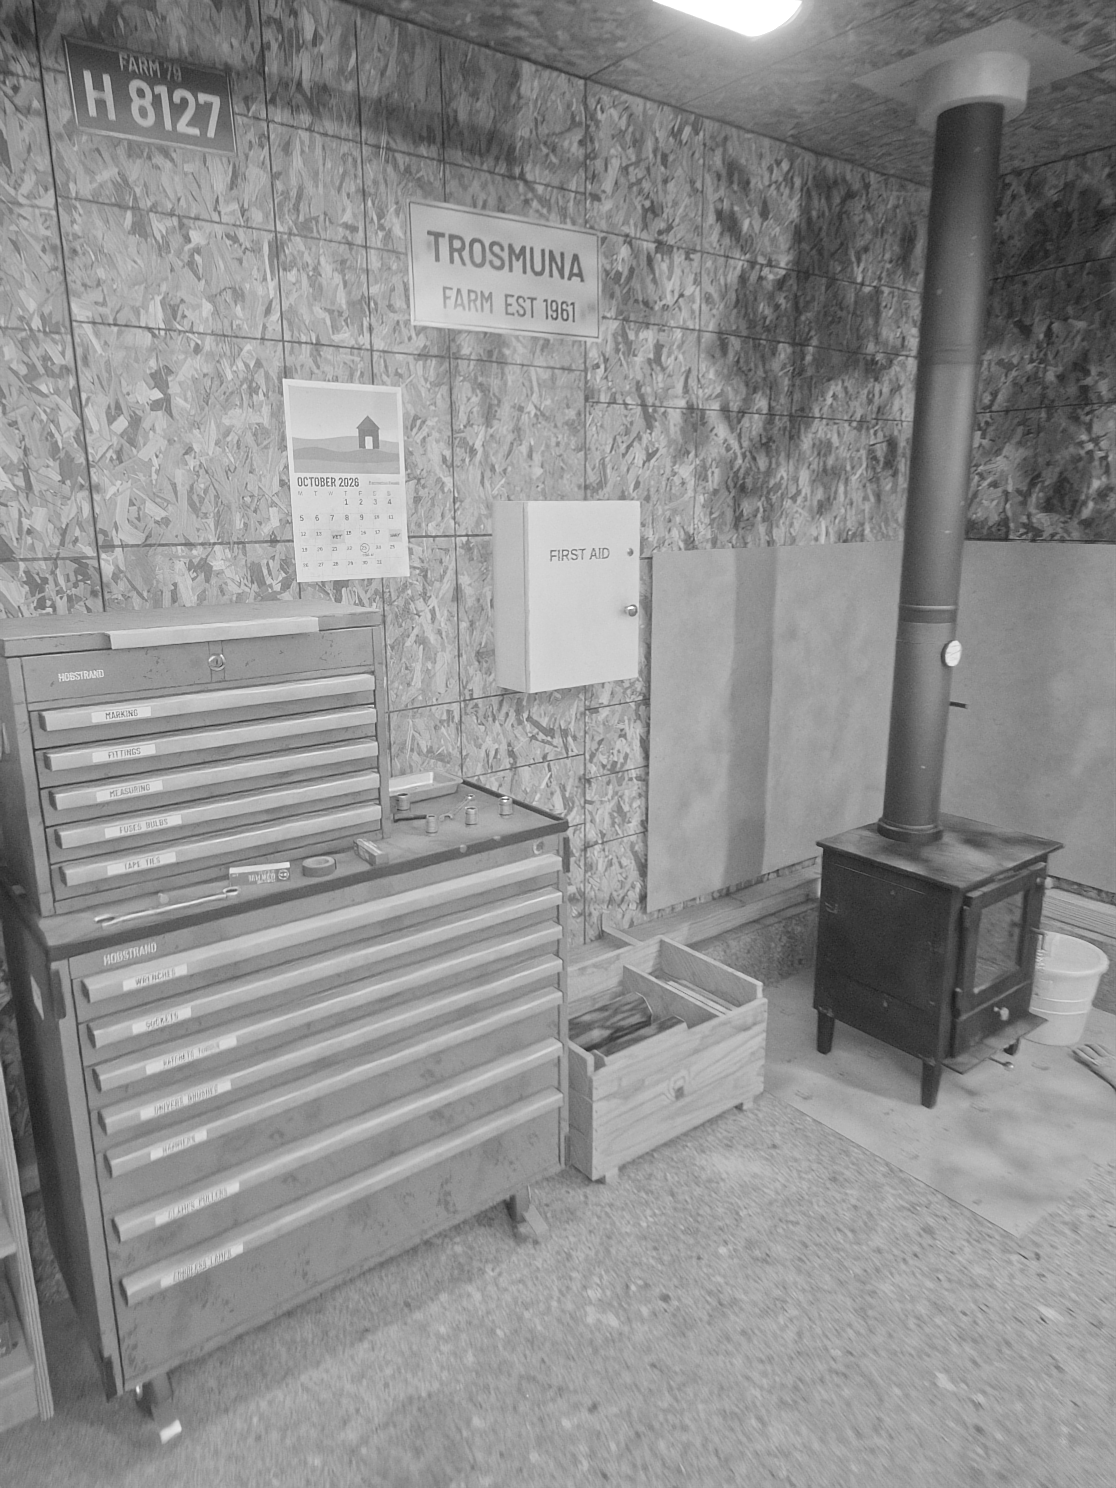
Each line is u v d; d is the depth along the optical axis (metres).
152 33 1.827
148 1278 1.613
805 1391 1.819
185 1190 1.642
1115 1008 3.129
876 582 3.423
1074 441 3.083
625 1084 2.343
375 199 2.136
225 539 2.076
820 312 3.046
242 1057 1.676
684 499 2.847
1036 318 3.118
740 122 2.678
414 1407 1.792
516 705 2.618
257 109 1.959
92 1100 1.527
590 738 2.798
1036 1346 1.913
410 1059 1.841
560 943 2.062
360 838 1.895
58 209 1.788
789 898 3.374
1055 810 3.276
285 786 1.784
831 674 3.366
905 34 2.184
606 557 2.514
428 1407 1.791
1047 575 3.181
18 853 1.664
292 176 2.023
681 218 2.651
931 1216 2.259
